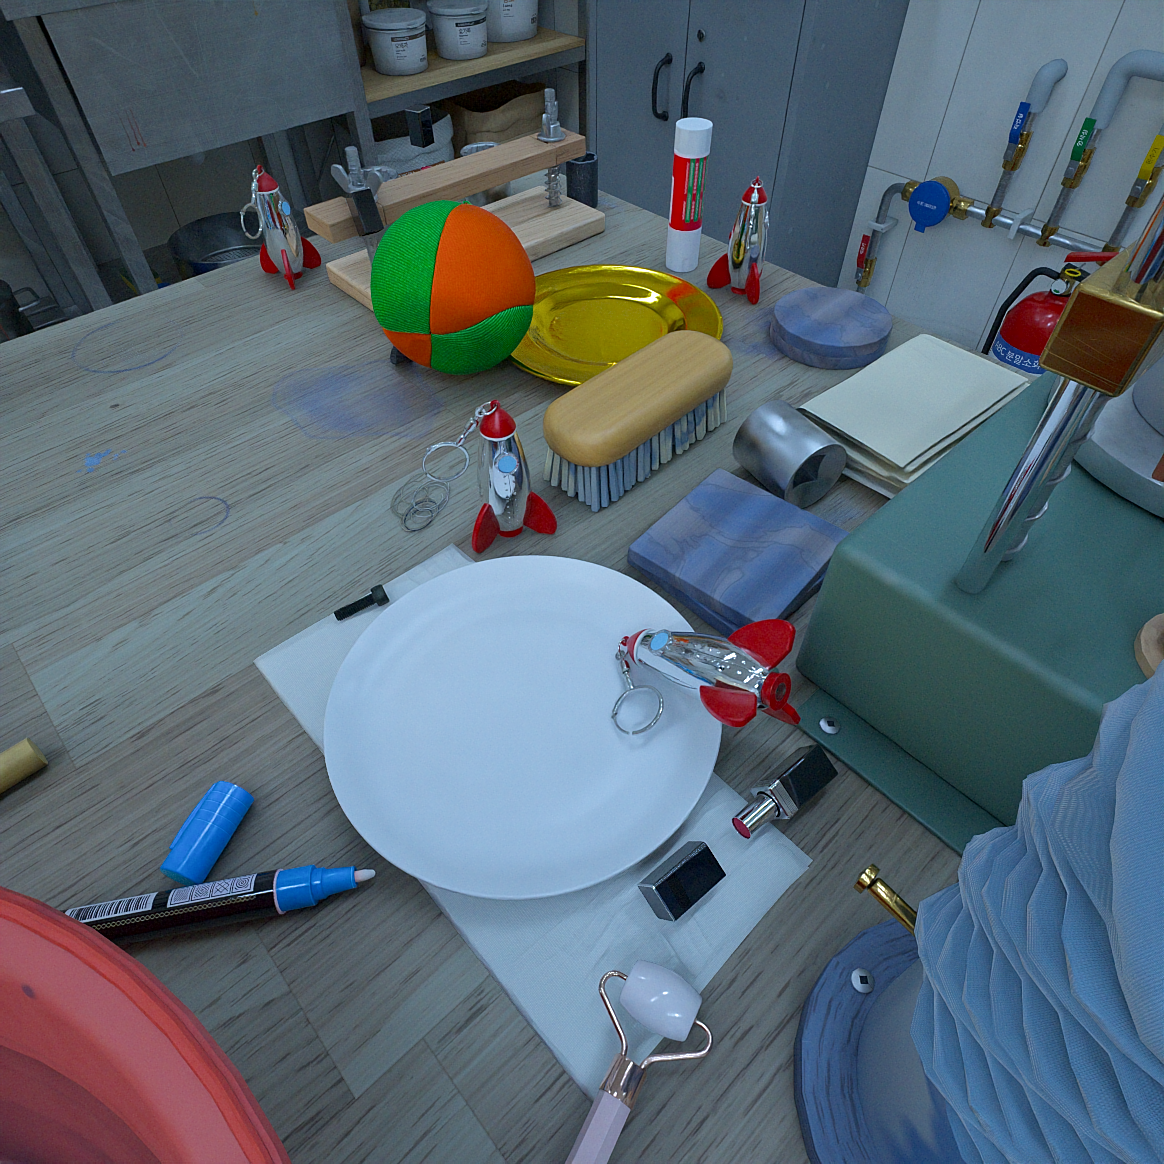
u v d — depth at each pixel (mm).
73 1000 158
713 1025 251
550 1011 254
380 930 273
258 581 385
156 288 1510
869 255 1810
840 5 1394
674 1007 237
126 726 330
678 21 1566
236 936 272
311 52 1451
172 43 1299
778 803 286
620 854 275
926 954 169
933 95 1582
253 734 326
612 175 1921
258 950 269
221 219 1896
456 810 292
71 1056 171
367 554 397
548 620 354
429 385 499
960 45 1501
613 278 567
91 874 287
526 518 397
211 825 284
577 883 266
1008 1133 140
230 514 419
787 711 293
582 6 2031
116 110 1298
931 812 297
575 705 322
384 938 271
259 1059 246
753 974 262
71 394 497
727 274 570
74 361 523
